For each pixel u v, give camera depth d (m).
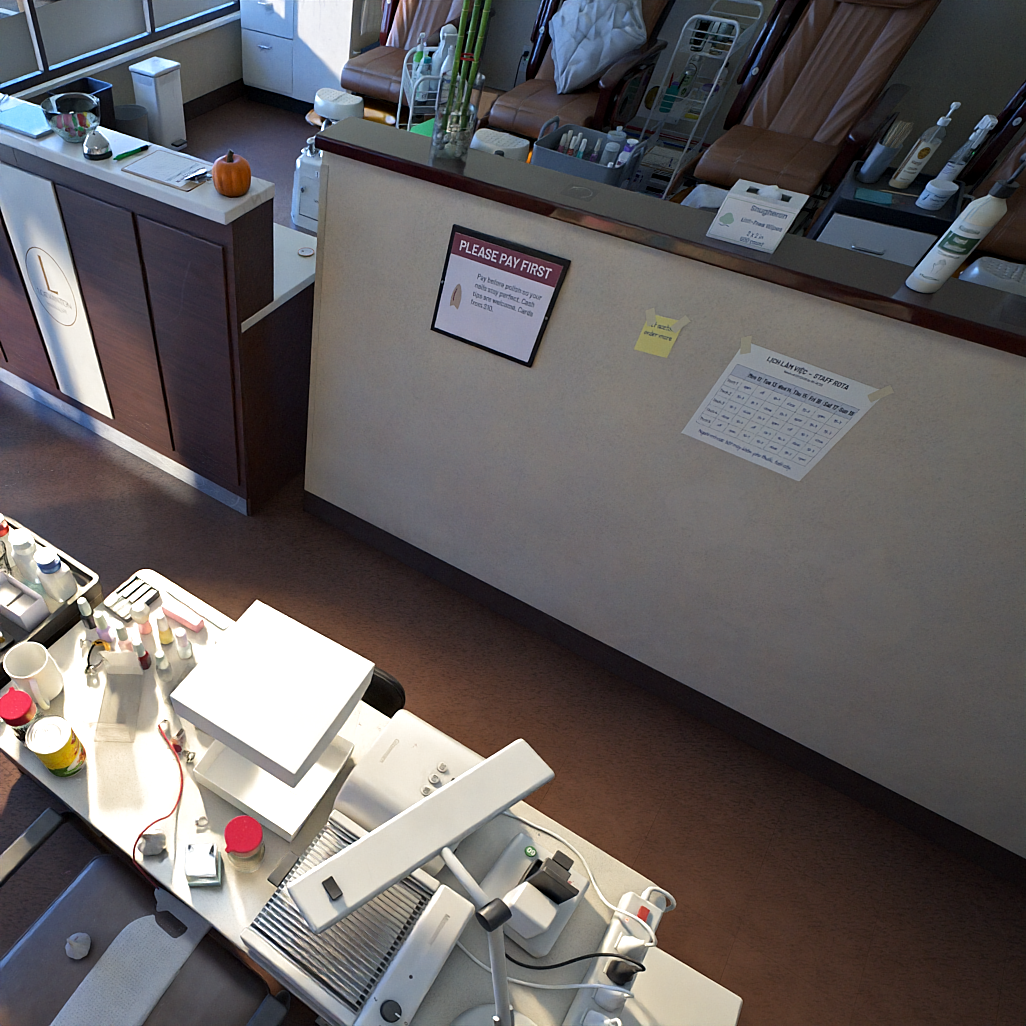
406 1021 0.799
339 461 2.181
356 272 1.652
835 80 2.776
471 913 0.870
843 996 1.572
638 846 1.774
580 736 1.957
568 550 1.854
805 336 1.186
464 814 0.659
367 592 2.265
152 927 1.231
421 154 1.393
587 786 1.870
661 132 3.795
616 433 1.529
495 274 1.437
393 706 1.253
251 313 1.815
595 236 1.279
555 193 1.288
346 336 1.809
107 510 2.491
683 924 1.664
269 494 2.489
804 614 1.556
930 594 1.358
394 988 0.819
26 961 1.201
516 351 1.530
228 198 1.572
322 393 2.013
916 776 1.676
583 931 0.935
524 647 2.135
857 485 1.301
